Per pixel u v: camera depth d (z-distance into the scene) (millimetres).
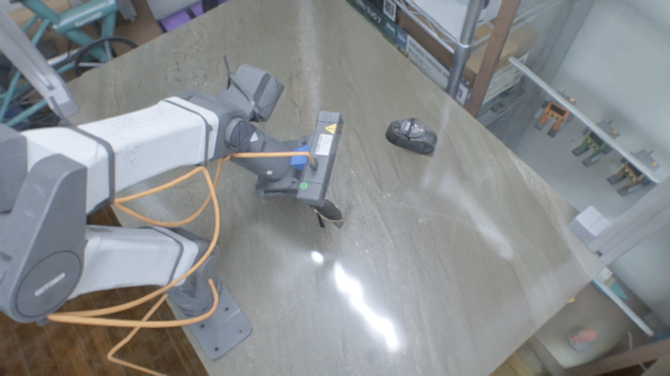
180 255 547
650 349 888
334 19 984
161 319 1425
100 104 891
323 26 975
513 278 712
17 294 329
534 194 779
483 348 665
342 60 929
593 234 706
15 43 774
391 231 754
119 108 885
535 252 731
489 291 704
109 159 385
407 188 790
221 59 938
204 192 795
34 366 1368
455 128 846
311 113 869
